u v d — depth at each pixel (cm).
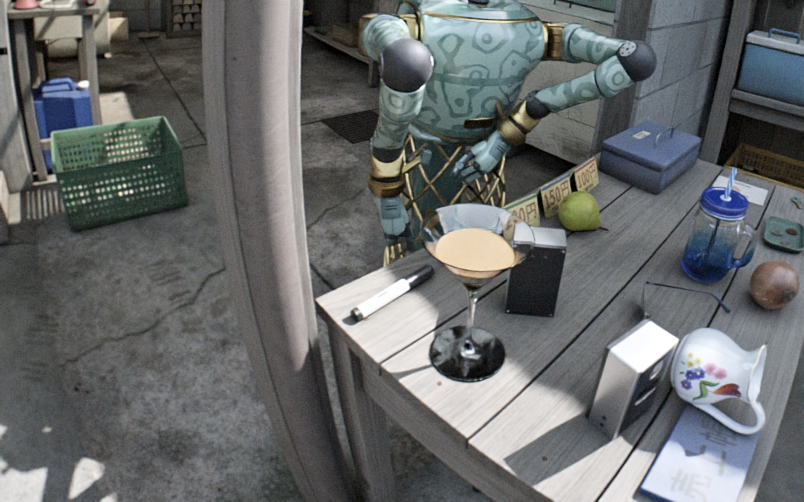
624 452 35.5
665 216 84.5
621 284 63.4
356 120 263.3
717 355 40.2
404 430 87.0
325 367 99.5
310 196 178.4
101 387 60.4
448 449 40.7
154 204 133.3
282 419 49.1
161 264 112.3
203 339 92.6
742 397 37.4
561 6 249.9
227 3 36.1
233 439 67.6
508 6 89.2
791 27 218.8
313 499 54.3
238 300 48.3
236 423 72.2
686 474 32.0
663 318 56.7
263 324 40.9
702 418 39.0
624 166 96.4
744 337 53.4
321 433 46.5
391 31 67.1
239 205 38.9
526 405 40.3
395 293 52.2
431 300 54.0
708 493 29.6
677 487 30.5
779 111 178.9
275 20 37.4
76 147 126.6
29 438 33.4
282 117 39.7
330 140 232.0
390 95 59.5
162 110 211.5
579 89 83.1
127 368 70.6
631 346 38.1
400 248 94.1
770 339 53.0
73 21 172.1
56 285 80.3
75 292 82.8
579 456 34.6
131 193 125.4
